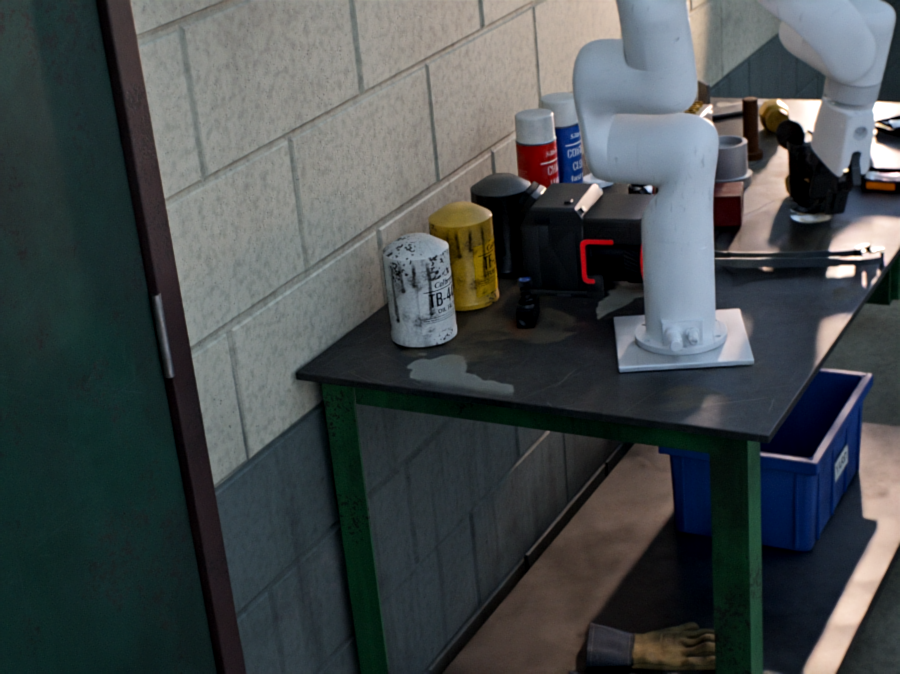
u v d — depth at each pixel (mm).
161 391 2023
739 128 3137
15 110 1738
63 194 1821
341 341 2368
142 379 1986
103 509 1949
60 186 1815
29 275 1787
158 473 2037
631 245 2389
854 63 2137
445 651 2835
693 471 3032
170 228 2002
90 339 1891
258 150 2156
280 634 2345
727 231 2623
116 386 1943
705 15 3623
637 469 3357
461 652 2816
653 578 2970
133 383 1972
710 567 2984
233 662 2217
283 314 2249
